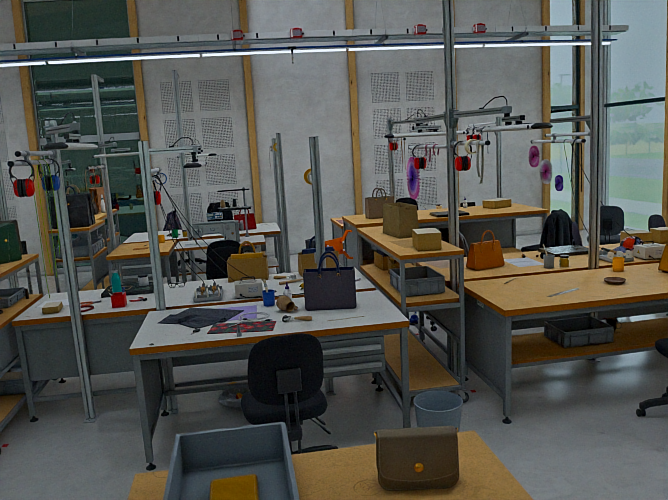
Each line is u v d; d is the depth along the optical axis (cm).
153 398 379.5
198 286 479.1
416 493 148.4
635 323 465.6
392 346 495.7
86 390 416.1
